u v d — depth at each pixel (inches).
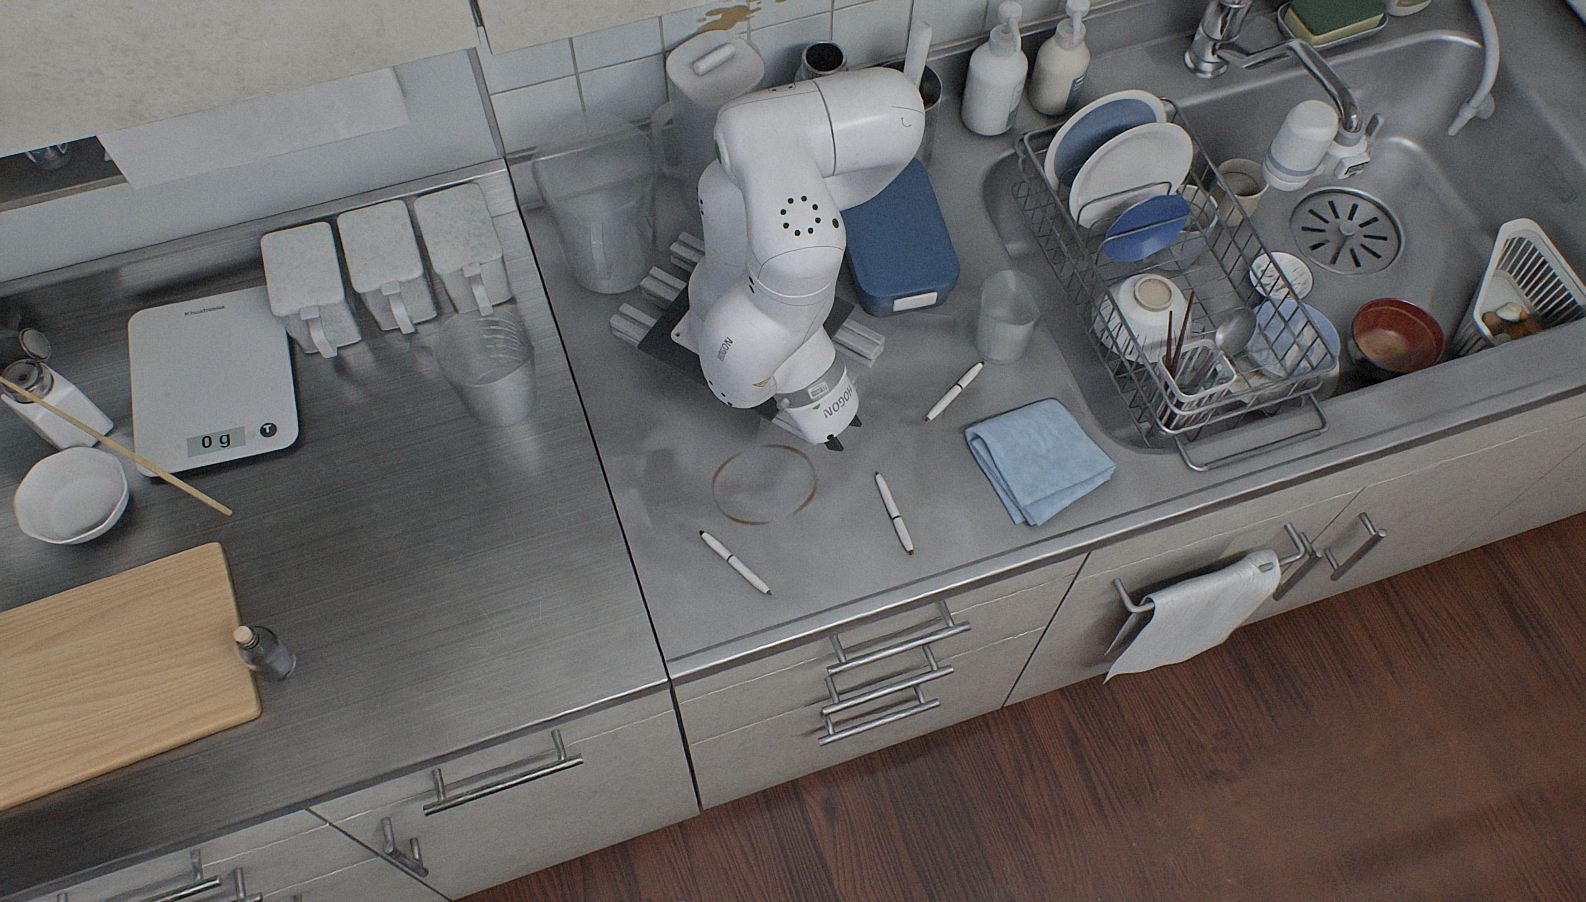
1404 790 83.81
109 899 54.95
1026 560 54.75
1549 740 85.38
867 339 58.60
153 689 51.42
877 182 46.54
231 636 52.43
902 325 60.15
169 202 56.23
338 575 54.31
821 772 83.97
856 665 56.54
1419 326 66.98
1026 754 84.62
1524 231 67.55
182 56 33.40
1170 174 62.78
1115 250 62.63
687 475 56.54
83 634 52.43
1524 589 90.15
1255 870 81.46
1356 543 75.28
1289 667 87.45
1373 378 66.25
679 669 52.46
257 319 59.18
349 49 34.90
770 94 41.02
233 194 57.02
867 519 55.65
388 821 57.93
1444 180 73.08
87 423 55.87
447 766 54.71
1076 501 56.12
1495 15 69.21
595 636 53.18
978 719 85.64
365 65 35.54
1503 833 82.66
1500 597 89.87
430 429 57.48
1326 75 58.32
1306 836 82.44
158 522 55.35
